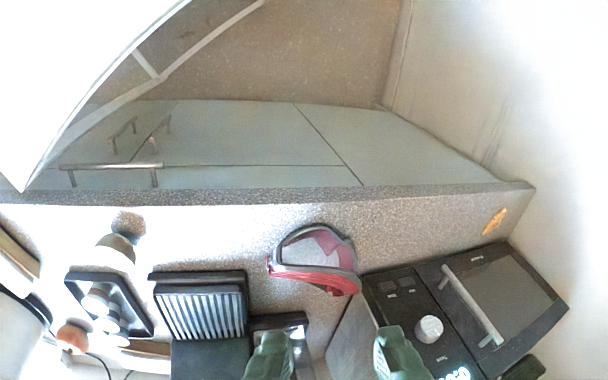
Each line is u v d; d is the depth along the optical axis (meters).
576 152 0.396
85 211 0.255
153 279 0.312
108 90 0.912
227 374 0.342
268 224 0.331
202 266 0.344
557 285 0.421
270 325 0.422
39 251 0.260
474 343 0.300
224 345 0.389
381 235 0.400
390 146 0.696
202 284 0.333
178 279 0.322
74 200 0.255
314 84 1.147
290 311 0.459
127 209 0.270
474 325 0.331
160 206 0.280
